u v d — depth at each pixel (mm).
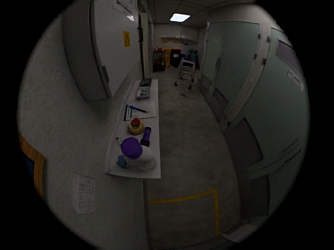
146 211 639
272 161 311
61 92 96
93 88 167
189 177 986
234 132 1136
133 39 295
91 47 93
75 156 132
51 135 67
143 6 534
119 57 205
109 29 107
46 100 53
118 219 171
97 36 83
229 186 785
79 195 73
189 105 1958
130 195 417
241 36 514
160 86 2503
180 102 2019
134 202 437
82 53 94
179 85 2579
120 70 229
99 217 90
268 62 304
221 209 547
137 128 382
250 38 382
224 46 995
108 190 227
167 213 636
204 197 756
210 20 940
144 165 213
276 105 347
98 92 179
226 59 1081
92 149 213
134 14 203
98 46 100
